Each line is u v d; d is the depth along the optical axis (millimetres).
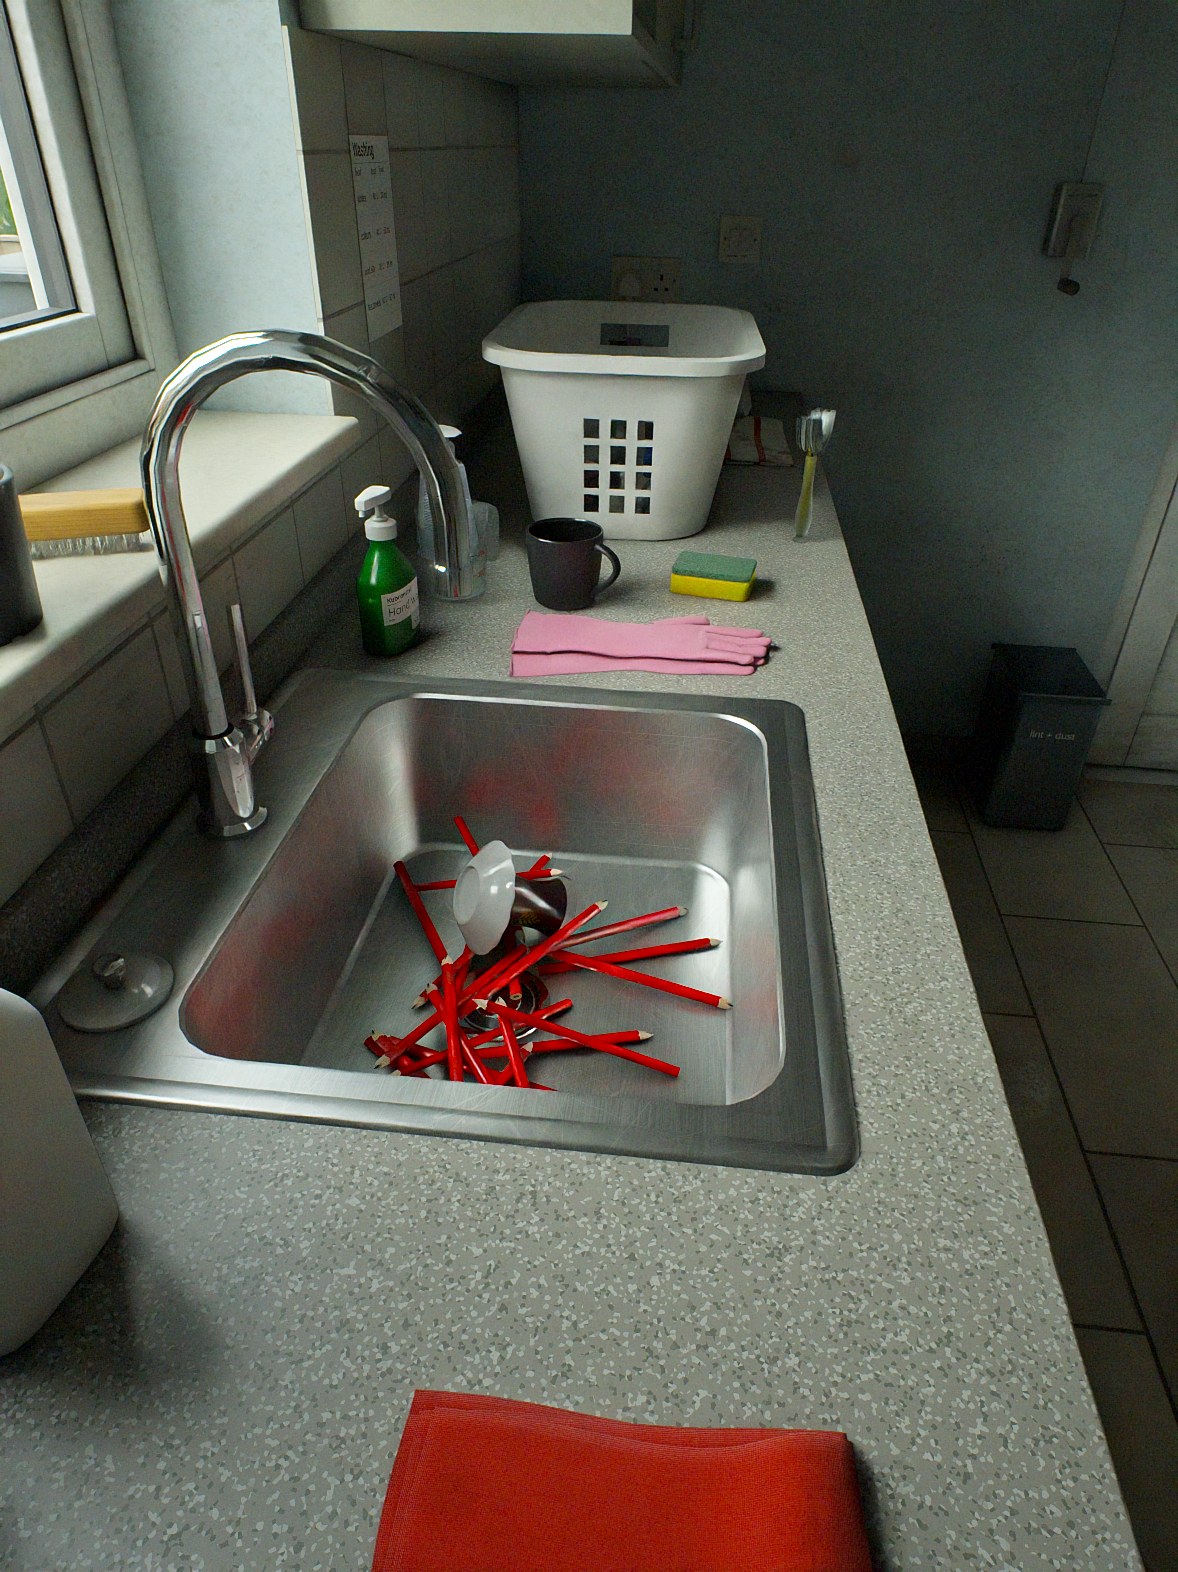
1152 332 2067
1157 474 2227
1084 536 2305
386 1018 849
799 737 914
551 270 2121
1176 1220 1533
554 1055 818
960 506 2297
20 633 615
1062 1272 1458
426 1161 534
